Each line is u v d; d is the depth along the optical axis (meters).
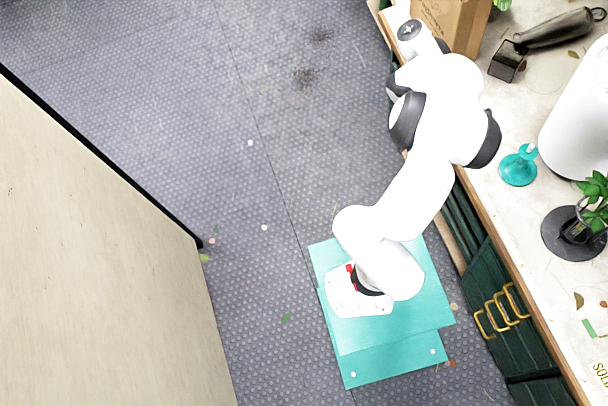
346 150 2.594
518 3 1.681
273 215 2.532
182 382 1.598
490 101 1.575
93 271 1.283
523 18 1.658
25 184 1.123
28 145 1.200
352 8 2.896
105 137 2.853
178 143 2.766
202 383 1.779
